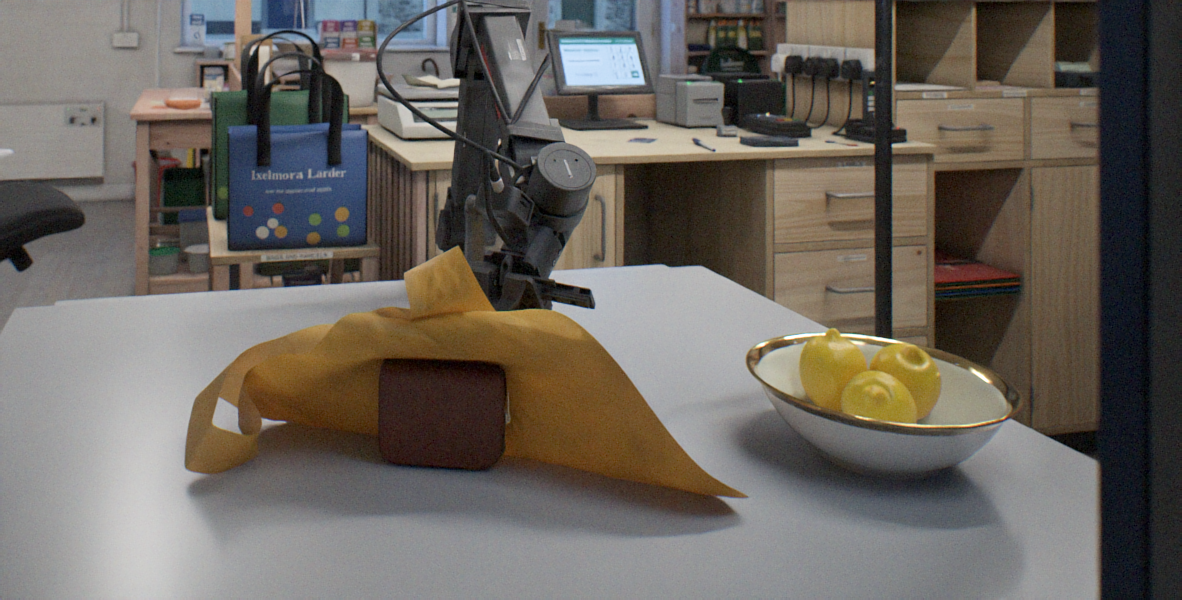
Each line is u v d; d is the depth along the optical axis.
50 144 5.779
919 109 2.425
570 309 1.326
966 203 2.676
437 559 0.721
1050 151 2.508
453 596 0.676
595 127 2.499
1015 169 2.518
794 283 2.178
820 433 0.846
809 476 0.852
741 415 0.980
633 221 2.717
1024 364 2.486
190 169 4.446
